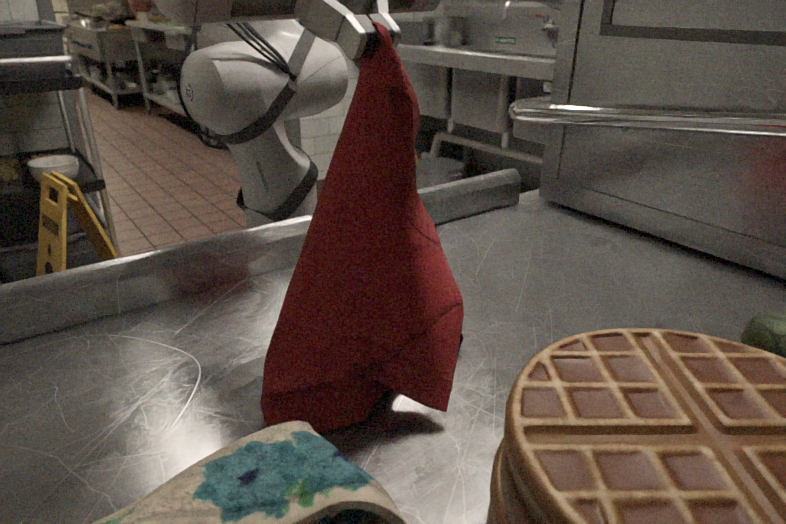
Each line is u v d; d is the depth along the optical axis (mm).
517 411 249
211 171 3938
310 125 3104
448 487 305
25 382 386
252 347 426
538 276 537
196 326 453
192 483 233
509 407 254
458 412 360
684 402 261
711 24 527
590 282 526
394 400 370
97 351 420
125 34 5818
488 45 3127
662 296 502
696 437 241
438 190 651
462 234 632
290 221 552
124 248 2723
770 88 501
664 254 585
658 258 576
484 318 466
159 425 348
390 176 330
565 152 696
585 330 450
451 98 2710
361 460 322
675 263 565
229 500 227
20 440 335
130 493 300
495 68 2261
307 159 813
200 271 502
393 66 312
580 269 552
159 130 5146
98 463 319
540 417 246
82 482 307
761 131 495
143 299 480
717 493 208
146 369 400
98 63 7624
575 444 231
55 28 1755
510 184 712
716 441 239
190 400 369
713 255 588
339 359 348
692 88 555
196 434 341
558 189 714
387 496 228
